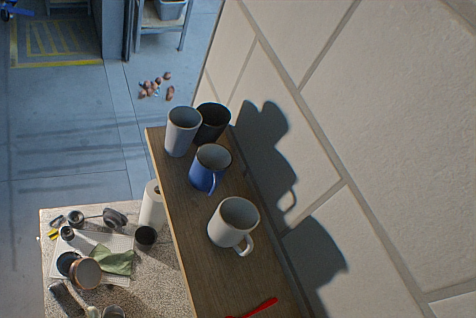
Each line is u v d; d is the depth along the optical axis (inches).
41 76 116.58
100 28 118.78
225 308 23.21
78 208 48.96
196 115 27.19
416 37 13.64
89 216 48.40
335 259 19.65
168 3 113.74
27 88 113.23
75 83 115.69
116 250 45.85
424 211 14.20
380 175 16.04
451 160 12.94
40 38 127.20
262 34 24.05
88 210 48.88
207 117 29.71
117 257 44.62
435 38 12.96
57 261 42.61
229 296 23.65
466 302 13.05
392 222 15.73
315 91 19.53
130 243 46.48
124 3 111.91
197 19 138.93
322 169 19.79
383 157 15.76
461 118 12.43
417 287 15.00
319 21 18.56
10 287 79.28
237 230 22.15
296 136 21.70
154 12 122.65
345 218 18.50
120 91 114.85
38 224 87.92
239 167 29.81
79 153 100.44
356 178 17.44
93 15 136.99
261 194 26.88
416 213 14.55
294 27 20.59
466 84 12.14
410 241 14.98
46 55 122.36
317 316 21.90
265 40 23.79
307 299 22.79
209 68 33.47
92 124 106.56
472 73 11.92
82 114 108.52
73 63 120.90
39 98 111.15
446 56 12.66
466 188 12.56
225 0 28.59
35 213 89.51
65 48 124.95
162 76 119.88
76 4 132.70
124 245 46.29
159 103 112.91
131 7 104.37
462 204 12.76
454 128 12.70
